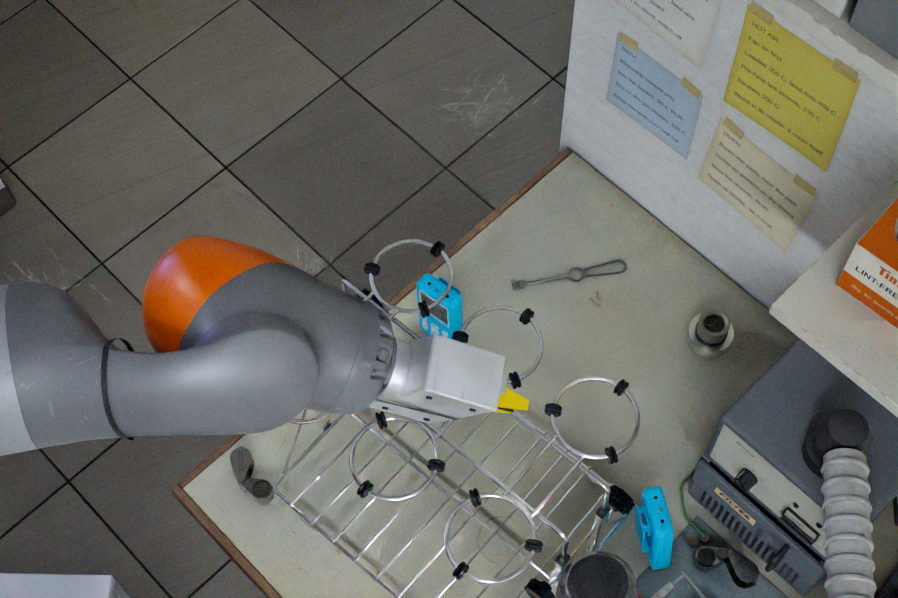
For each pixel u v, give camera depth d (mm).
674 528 1652
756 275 1766
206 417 1025
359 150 2867
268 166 2851
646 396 1736
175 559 2449
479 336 1781
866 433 1360
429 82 2948
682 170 1735
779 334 1775
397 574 1631
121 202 2814
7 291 1045
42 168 2858
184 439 2560
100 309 2695
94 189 2831
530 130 2884
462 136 2879
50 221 2795
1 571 2444
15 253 2760
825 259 1323
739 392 1737
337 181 2830
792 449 1432
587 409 1729
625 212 1868
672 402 1732
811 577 1522
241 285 1040
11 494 2513
